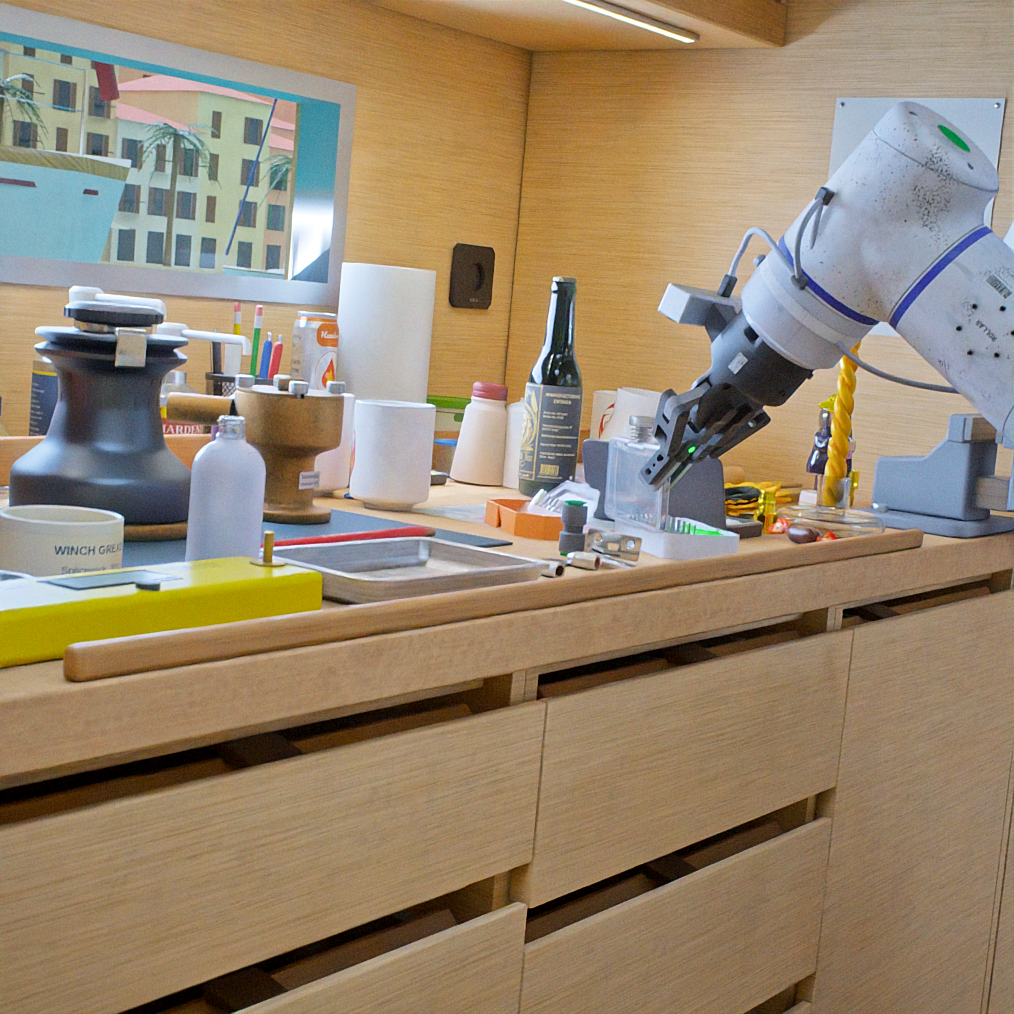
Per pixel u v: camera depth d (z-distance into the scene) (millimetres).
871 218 1275
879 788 1725
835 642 1592
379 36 2132
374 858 1080
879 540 1614
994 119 2016
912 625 1736
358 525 1489
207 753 1322
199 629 920
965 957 2003
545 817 1233
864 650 1648
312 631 987
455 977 1170
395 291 2025
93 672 859
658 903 1387
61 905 877
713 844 1538
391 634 1046
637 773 1331
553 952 1267
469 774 1150
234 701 941
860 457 2133
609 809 1304
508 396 2432
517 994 1236
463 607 1101
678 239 2265
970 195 1259
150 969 935
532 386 1833
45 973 875
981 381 1262
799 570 1484
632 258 2306
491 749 1167
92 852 889
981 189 1260
